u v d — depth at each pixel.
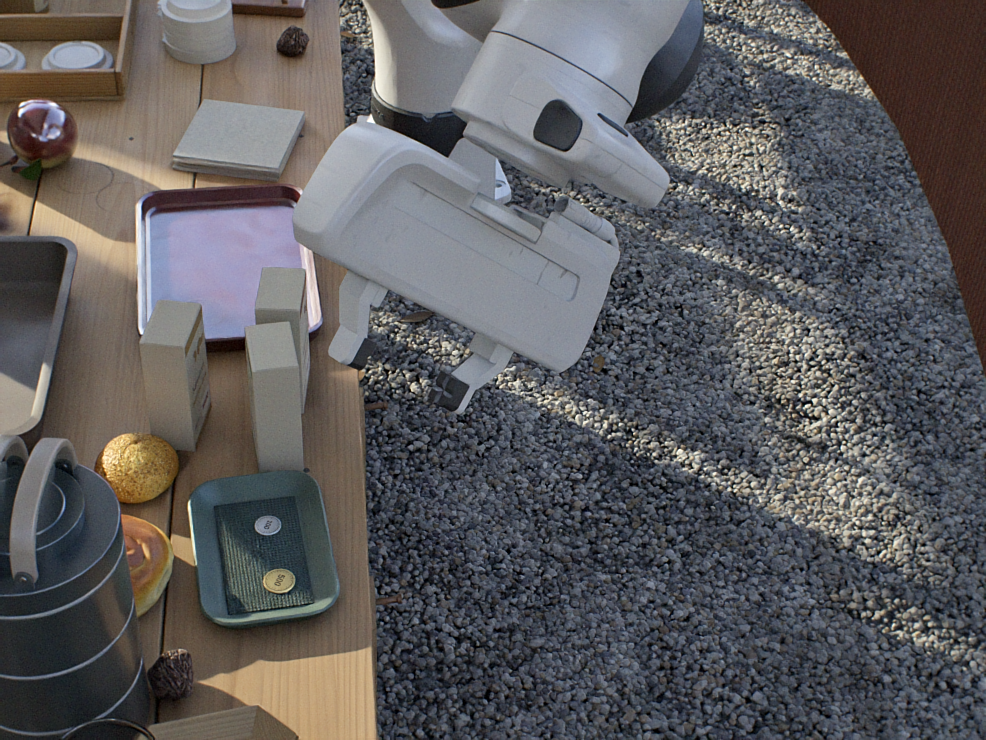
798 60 3.734
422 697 2.338
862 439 2.770
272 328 1.389
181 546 1.364
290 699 1.250
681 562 2.558
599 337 2.946
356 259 0.811
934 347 2.964
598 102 0.832
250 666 1.272
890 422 2.827
